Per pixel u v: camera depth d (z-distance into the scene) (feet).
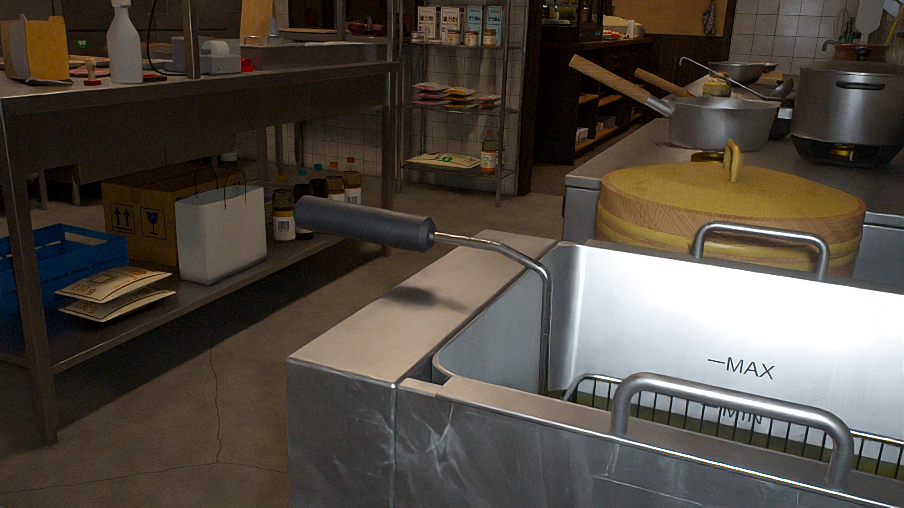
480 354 1.578
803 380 1.898
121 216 8.445
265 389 7.119
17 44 5.992
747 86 8.374
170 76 7.077
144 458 5.975
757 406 1.022
